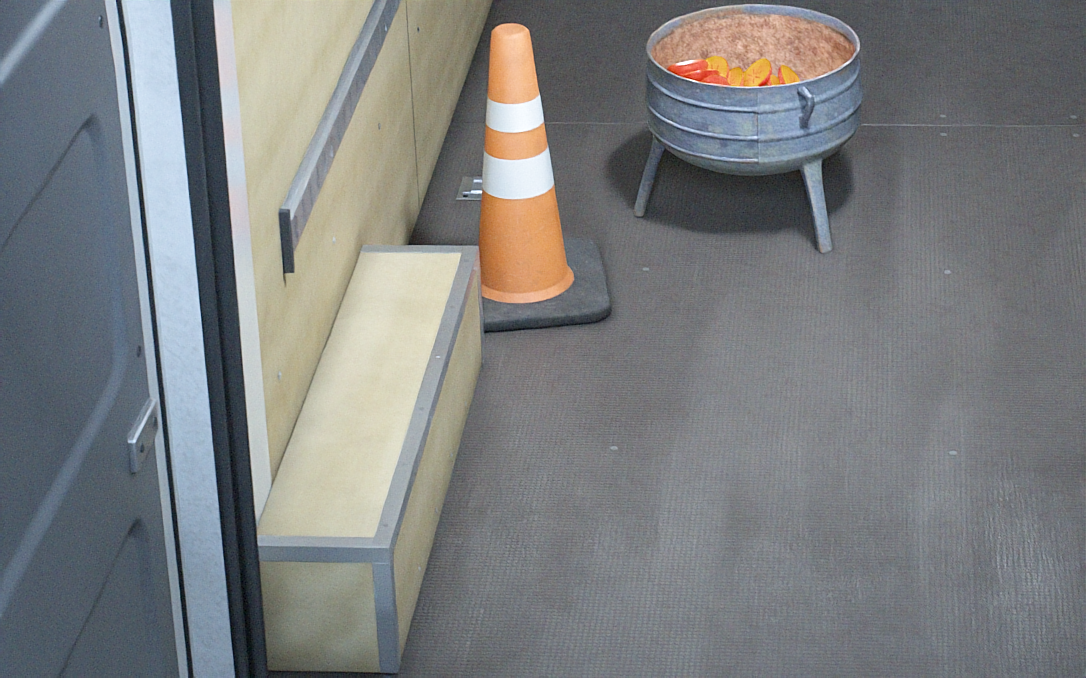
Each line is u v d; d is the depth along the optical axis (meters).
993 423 4.310
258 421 3.750
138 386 3.161
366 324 4.239
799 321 4.617
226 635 3.536
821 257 4.821
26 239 2.802
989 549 3.996
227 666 3.553
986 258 4.804
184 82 3.260
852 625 3.835
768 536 4.039
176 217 3.329
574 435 4.305
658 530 4.060
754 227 4.930
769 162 4.767
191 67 3.257
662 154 5.209
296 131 3.985
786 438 4.283
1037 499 4.112
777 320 4.621
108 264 3.071
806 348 4.535
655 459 4.236
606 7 5.864
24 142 2.761
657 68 4.816
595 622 3.855
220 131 3.350
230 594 3.500
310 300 4.084
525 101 4.571
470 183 5.097
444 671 3.760
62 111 2.879
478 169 5.168
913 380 4.434
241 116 3.651
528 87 4.570
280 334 3.886
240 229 3.644
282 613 3.733
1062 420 4.314
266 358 3.801
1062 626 3.822
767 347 4.540
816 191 4.819
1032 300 4.665
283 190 3.902
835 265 4.793
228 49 3.575
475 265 4.427
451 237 4.920
